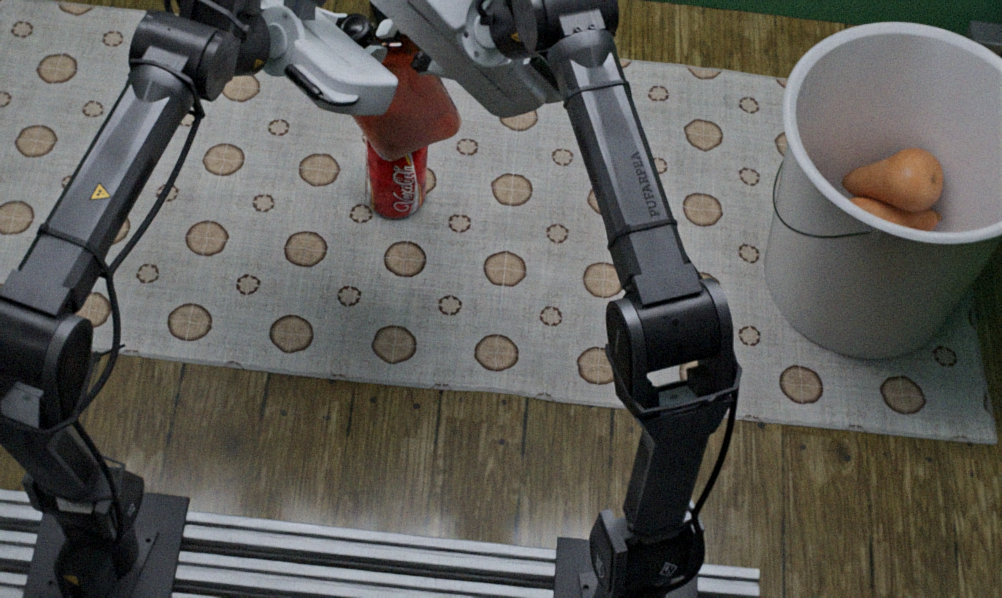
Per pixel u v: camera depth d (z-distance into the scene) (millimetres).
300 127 1959
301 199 1902
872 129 1861
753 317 1854
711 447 1765
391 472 1725
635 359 1281
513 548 1655
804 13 2100
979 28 2071
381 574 1631
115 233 1306
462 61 1530
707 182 1953
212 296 1825
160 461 1714
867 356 1829
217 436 1735
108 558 1550
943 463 1773
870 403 1806
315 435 1743
